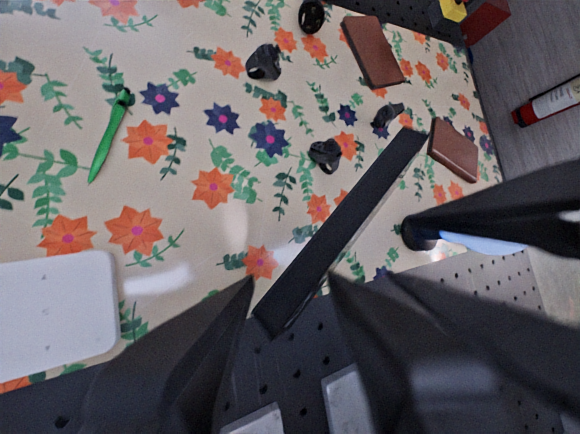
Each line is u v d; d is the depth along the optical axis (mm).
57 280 215
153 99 298
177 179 292
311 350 322
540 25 1427
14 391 206
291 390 301
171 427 54
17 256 222
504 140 1660
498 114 1673
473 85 645
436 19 602
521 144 1578
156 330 71
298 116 385
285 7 418
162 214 278
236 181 322
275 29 400
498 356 71
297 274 113
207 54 340
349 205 125
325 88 421
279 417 273
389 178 128
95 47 282
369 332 72
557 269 2209
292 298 108
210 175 310
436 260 455
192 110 316
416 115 515
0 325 196
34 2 266
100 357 233
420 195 472
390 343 58
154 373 53
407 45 552
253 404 281
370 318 71
